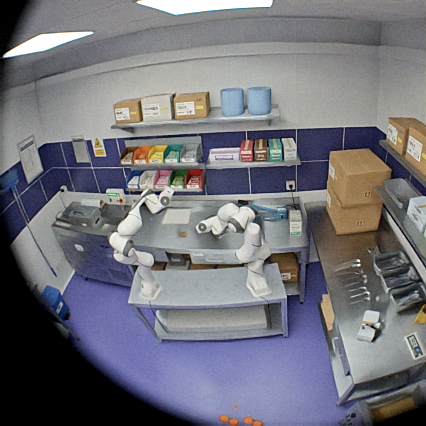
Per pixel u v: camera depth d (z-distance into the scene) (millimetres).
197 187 2319
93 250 2040
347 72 2317
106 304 2034
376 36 2220
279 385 1492
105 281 2211
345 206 2042
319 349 1861
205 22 2042
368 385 1283
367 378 929
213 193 2605
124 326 1835
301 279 2256
